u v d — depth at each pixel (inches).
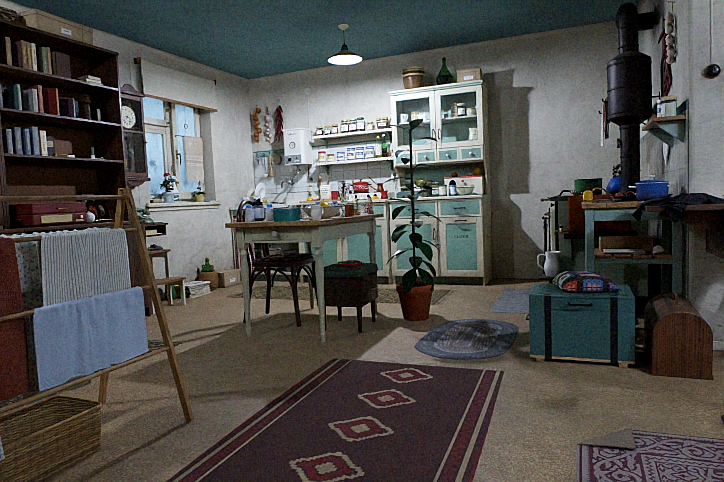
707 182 100.76
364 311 155.55
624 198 115.88
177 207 199.29
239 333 135.54
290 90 235.45
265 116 239.55
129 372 106.45
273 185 243.32
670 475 58.11
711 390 82.27
